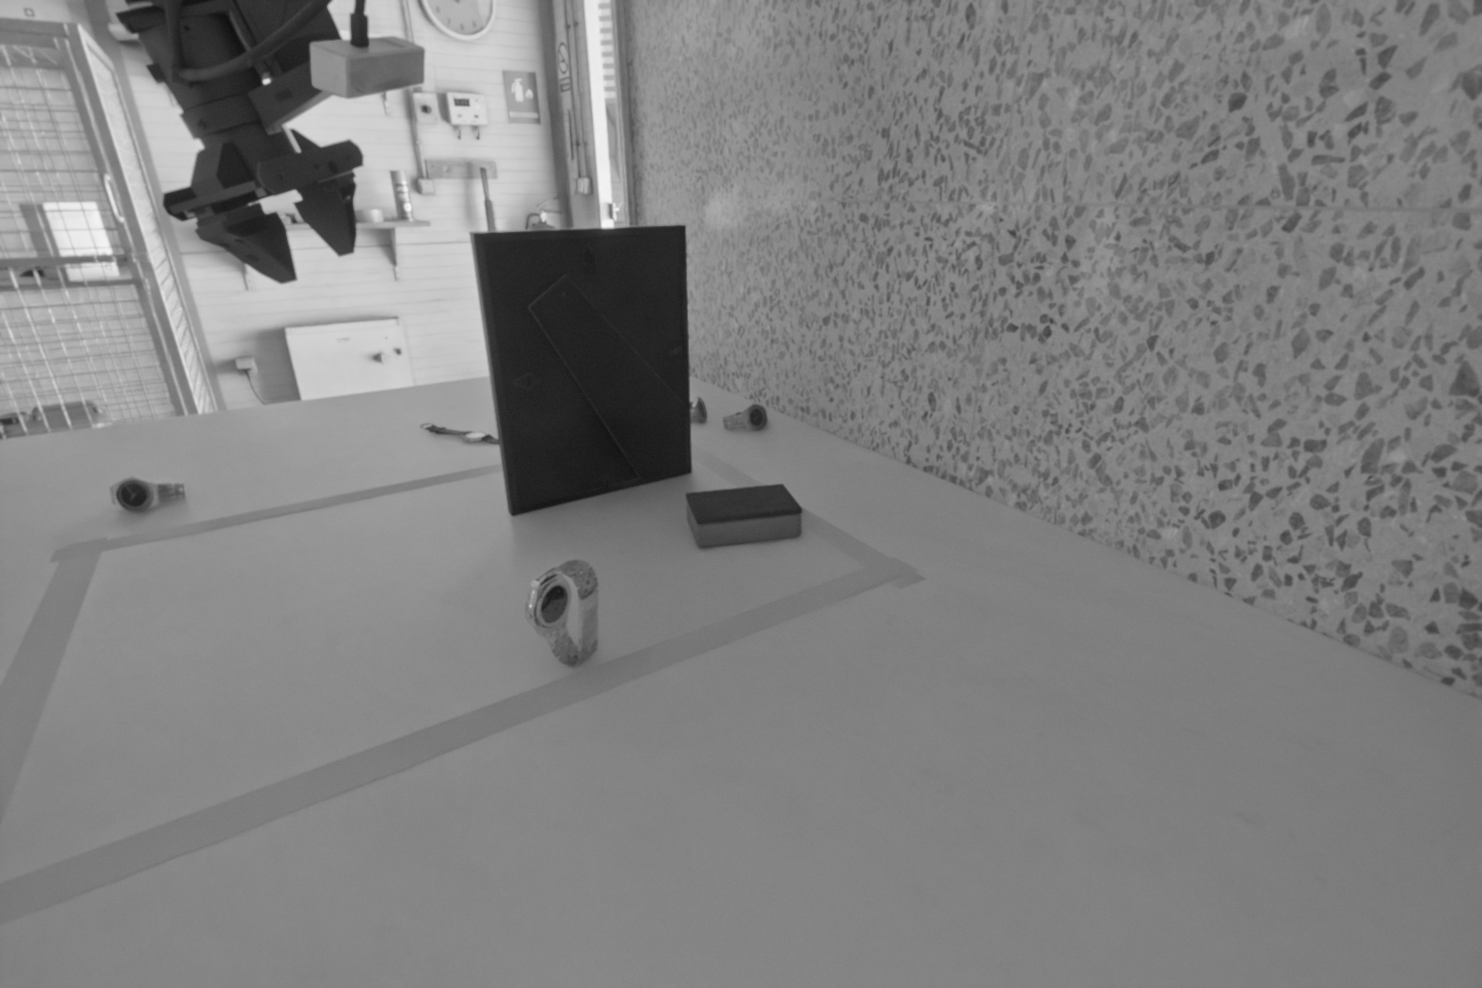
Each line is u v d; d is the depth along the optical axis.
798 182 1.019
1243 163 0.566
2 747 0.477
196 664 0.561
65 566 0.708
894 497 0.856
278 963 0.343
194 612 0.630
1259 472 0.604
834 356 1.035
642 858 0.396
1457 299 0.481
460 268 3.364
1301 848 0.400
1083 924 0.359
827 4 0.899
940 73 0.782
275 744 0.479
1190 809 0.425
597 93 3.064
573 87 3.193
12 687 0.535
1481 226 0.464
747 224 1.144
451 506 0.838
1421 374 0.504
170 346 2.247
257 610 0.632
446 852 0.400
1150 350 0.657
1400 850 0.398
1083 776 0.449
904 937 0.353
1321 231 0.534
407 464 0.967
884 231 0.901
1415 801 0.430
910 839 0.406
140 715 0.506
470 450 1.018
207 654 0.573
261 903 0.372
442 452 1.011
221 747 0.477
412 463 0.971
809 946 0.349
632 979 0.335
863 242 0.936
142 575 0.691
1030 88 0.700
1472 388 0.484
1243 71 0.553
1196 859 0.393
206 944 0.352
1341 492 0.558
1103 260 0.676
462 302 3.417
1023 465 0.802
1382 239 0.506
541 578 0.533
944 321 0.852
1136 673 0.544
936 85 0.790
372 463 0.972
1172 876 0.384
